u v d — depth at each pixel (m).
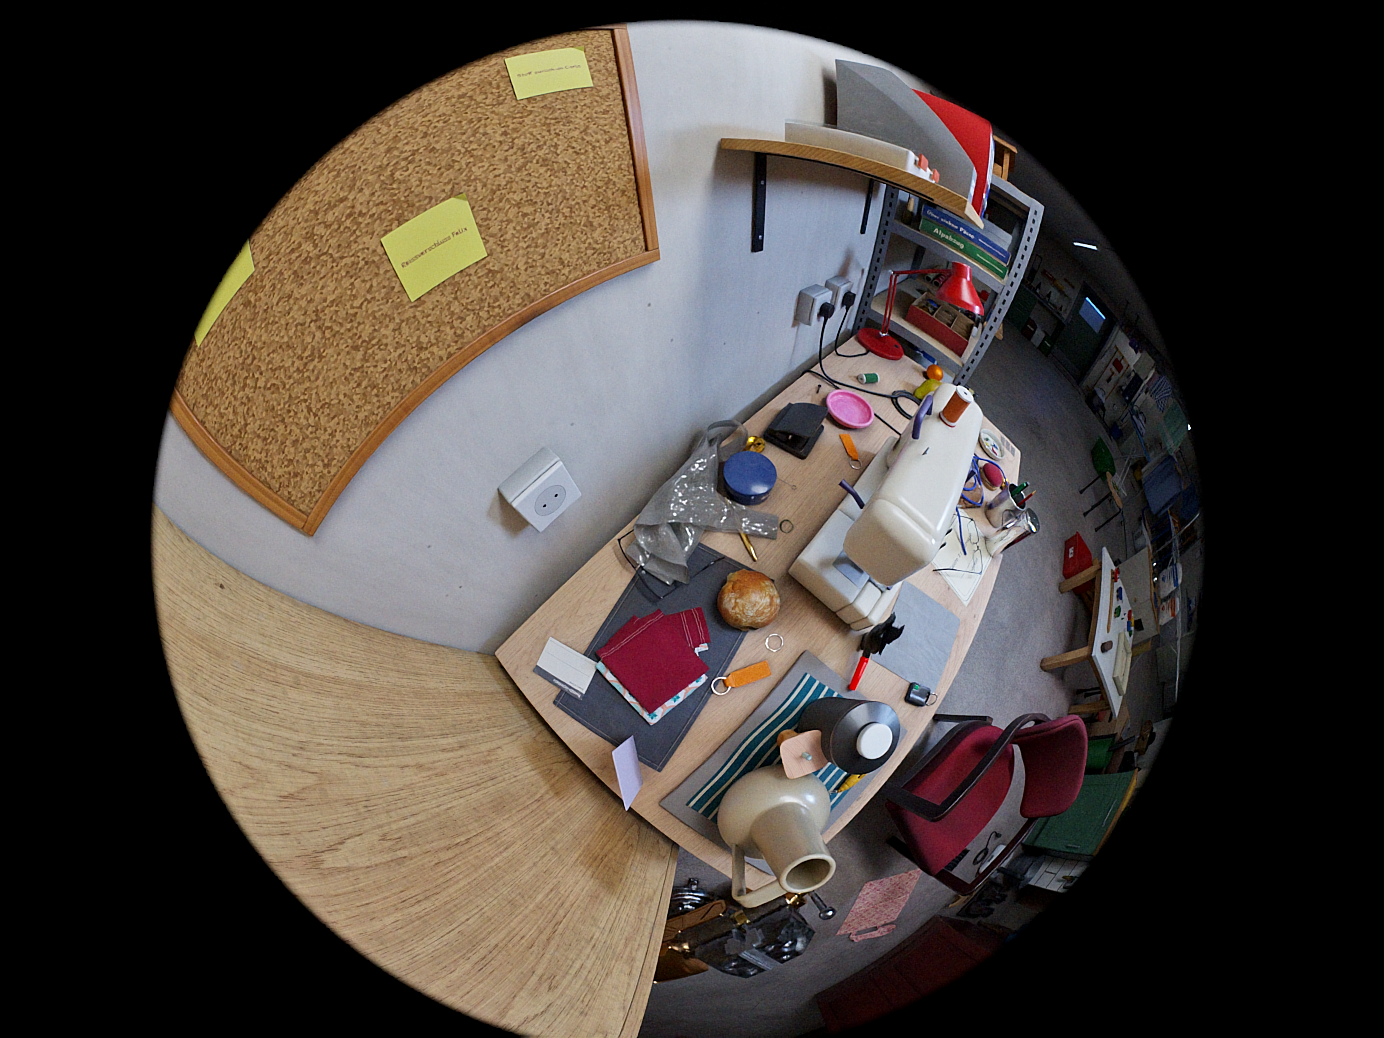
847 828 0.881
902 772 0.950
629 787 0.374
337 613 0.263
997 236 0.345
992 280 0.384
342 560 0.246
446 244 0.139
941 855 0.438
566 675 0.528
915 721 0.443
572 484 0.449
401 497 0.284
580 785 0.470
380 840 0.095
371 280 0.111
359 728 0.182
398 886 0.065
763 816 0.311
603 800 0.475
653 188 0.217
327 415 0.153
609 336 0.365
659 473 0.703
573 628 0.565
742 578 0.523
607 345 0.374
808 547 0.506
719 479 0.660
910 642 0.503
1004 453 0.629
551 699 0.516
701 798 0.425
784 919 0.445
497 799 0.283
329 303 0.092
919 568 0.312
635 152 0.155
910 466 0.326
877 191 0.387
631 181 0.191
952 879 0.325
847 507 0.526
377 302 0.131
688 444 0.709
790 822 0.271
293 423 0.123
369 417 0.194
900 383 0.761
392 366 0.185
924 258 0.998
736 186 0.263
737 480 0.601
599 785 0.519
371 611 0.317
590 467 0.524
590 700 0.511
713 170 0.224
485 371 0.277
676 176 0.214
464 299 0.195
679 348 0.472
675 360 0.487
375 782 0.148
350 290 0.101
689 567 0.591
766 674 0.505
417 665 0.371
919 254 0.852
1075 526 1.246
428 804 0.186
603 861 0.301
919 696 0.451
